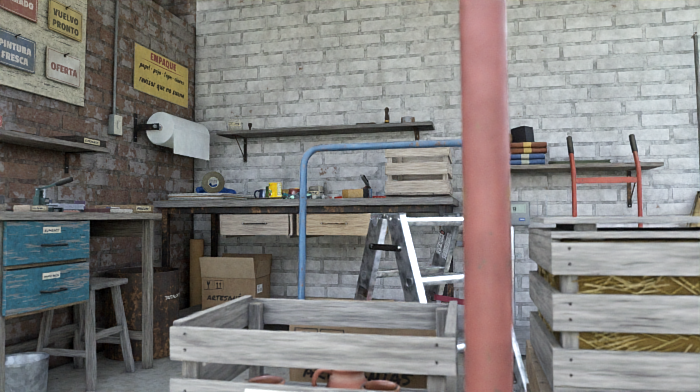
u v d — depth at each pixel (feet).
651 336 2.985
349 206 9.911
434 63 11.976
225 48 13.232
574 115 11.235
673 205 10.691
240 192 12.963
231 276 10.976
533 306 11.259
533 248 4.018
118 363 9.079
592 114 11.149
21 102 8.228
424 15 12.083
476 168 2.154
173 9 13.622
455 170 11.765
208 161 13.207
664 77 10.831
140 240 11.139
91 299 7.851
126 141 10.751
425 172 9.872
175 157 12.487
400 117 12.103
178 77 12.618
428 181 9.852
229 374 3.792
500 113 2.155
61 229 6.896
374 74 12.293
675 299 2.940
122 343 8.531
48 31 8.673
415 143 5.695
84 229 7.310
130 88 10.880
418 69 12.062
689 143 10.671
